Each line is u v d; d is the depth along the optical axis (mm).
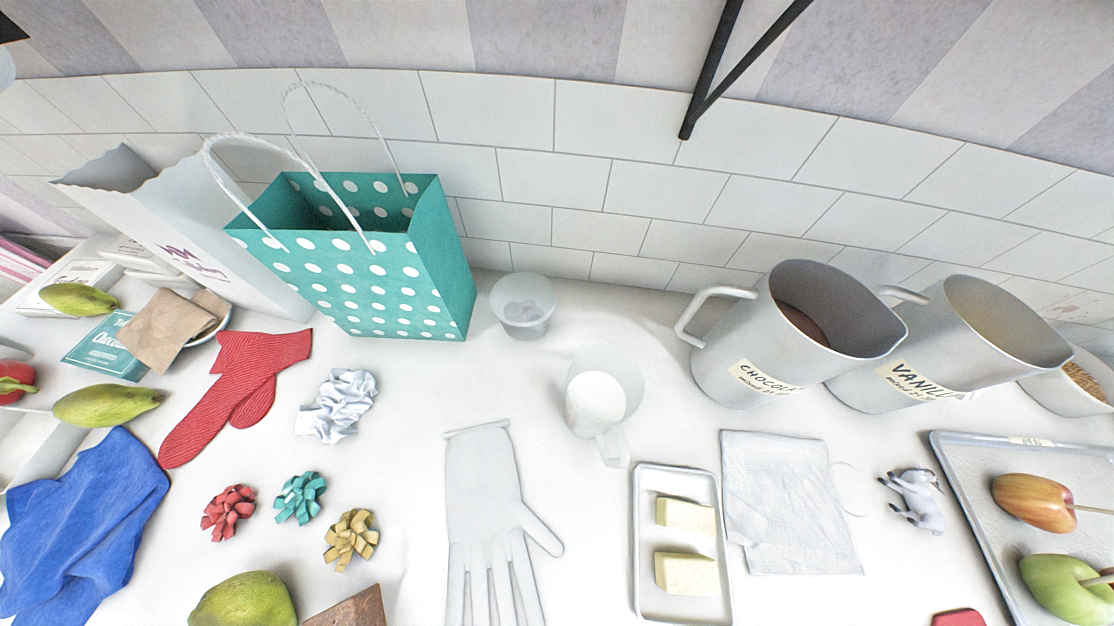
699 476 347
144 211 256
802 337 248
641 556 302
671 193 353
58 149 375
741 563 306
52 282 453
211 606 215
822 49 223
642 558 301
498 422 375
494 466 344
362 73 275
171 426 354
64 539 260
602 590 290
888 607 284
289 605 256
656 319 482
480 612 272
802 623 278
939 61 212
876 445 380
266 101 305
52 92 300
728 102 262
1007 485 329
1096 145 233
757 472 354
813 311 341
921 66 218
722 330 351
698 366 405
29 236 594
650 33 232
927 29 198
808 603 287
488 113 299
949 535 322
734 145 295
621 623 276
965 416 408
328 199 337
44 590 234
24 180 436
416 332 423
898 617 279
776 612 283
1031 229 311
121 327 398
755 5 207
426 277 308
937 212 317
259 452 344
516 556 297
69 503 289
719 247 417
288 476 332
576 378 337
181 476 324
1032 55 195
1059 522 287
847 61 226
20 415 342
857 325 299
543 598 285
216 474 328
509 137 318
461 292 426
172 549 285
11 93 302
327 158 364
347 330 424
